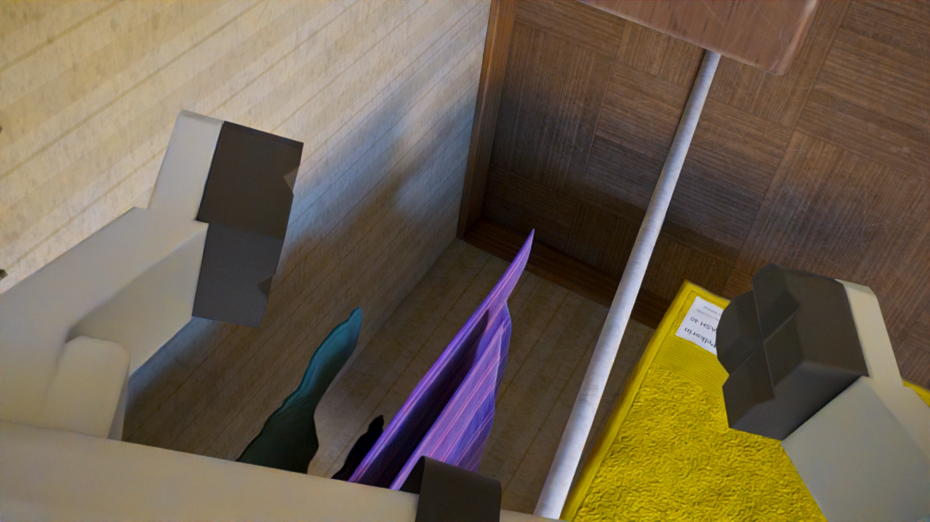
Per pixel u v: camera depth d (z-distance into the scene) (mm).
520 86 1331
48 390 82
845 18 1062
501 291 769
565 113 1322
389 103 1048
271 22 770
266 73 795
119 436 95
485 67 1264
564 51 1263
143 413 843
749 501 690
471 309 1390
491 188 1473
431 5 1041
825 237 1241
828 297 125
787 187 1224
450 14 1100
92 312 88
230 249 103
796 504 690
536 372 1322
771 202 1248
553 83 1302
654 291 1438
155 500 72
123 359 86
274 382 1080
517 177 1434
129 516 70
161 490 73
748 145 1215
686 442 719
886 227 1190
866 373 119
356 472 618
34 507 68
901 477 116
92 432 81
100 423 82
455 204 1420
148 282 95
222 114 761
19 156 580
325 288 1101
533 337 1366
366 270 1197
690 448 716
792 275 126
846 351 120
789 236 1266
